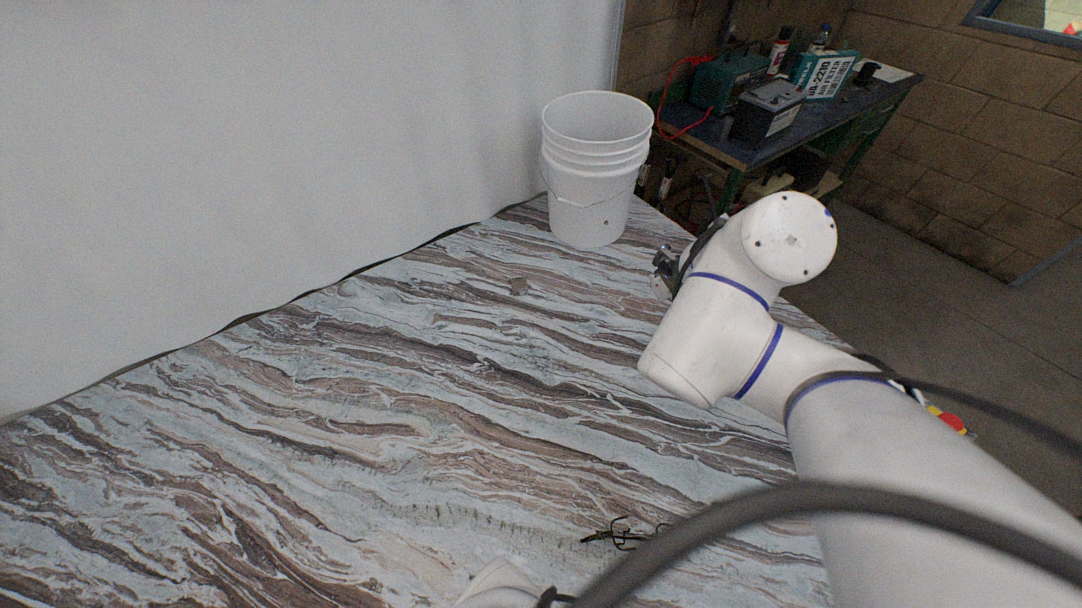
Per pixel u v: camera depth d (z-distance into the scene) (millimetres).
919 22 2023
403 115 959
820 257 379
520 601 377
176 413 895
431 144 1054
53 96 622
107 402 918
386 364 965
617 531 722
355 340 1013
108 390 938
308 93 811
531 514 744
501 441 835
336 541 724
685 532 81
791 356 378
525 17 965
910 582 126
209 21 669
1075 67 1695
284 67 762
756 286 406
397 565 697
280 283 1058
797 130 1674
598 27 1096
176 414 894
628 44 1524
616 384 914
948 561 124
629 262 1170
